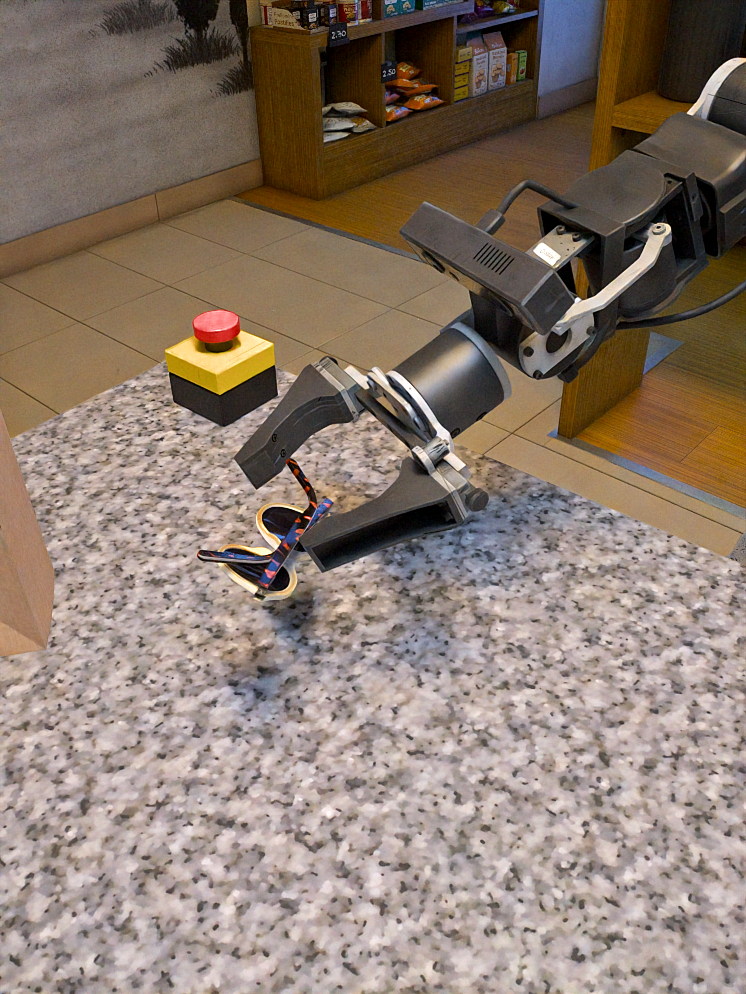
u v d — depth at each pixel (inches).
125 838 18.64
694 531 69.23
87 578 25.04
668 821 18.72
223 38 119.81
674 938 16.74
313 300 102.74
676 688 21.55
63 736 20.75
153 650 22.85
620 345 79.29
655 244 20.68
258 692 21.71
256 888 17.73
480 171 138.12
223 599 24.29
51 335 97.22
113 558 25.69
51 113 106.25
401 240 116.47
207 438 30.50
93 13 105.09
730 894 17.40
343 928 17.05
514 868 17.96
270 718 21.08
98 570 25.30
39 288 107.03
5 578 21.49
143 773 19.91
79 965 16.54
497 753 20.18
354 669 22.24
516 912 17.23
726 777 19.53
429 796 19.33
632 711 21.03
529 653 22.55
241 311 100.85
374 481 28.39
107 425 31.27
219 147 126.53
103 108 111.00
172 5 112.28
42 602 23.18
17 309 102.64
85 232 115.58
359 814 19.02
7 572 21.36
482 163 141.24
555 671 22.06
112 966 16.52
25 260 110.87
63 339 96.41
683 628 23.11
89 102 109.29
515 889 17.61
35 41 101.36
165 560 25.59
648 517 70.68
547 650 22.62
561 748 20.25
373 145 132.56
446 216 20.98
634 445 78.55
